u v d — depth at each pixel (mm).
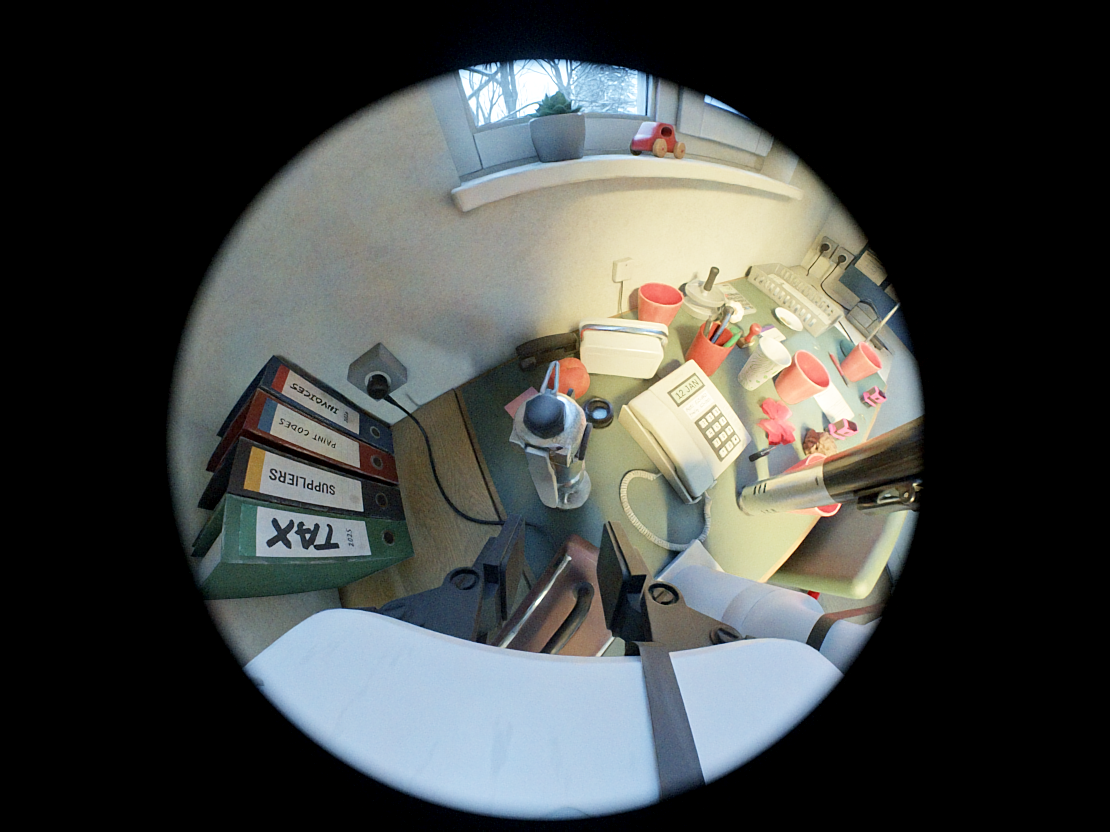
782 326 433
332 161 83
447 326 367
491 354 479
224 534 83
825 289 483
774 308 464
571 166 170
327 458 263
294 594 245
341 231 154
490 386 483
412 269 251
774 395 364
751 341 405
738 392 383
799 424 327
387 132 87
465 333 400
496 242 274
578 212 269
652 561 302
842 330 391
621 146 220
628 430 383
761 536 274
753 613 112
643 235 341
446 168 153
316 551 181
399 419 500
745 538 281
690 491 302
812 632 54
